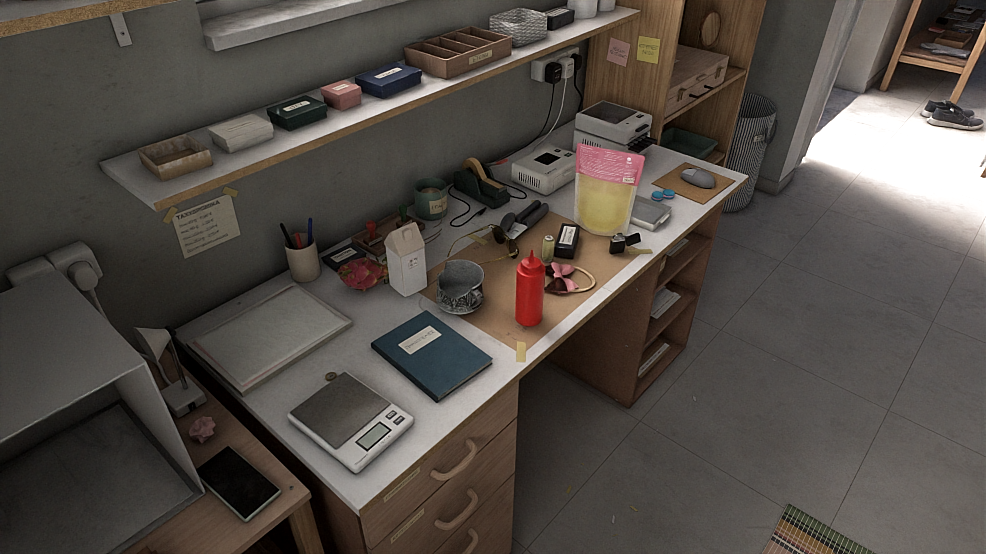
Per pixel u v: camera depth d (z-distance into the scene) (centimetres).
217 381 131.7
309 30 133.4
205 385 141.2
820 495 187.7
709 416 211.5
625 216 161.4
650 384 221.7
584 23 179.5
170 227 127.9
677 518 181.8
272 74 131.1
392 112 131.9
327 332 133.7
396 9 148.1
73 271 111.2
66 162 108.8
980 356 233.7
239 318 137.3
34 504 104.5
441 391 120.4
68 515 102.9
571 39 169.2
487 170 179.2
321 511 122.6
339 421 113.6
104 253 120.1
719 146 269.1
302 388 123.1
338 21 137.7
